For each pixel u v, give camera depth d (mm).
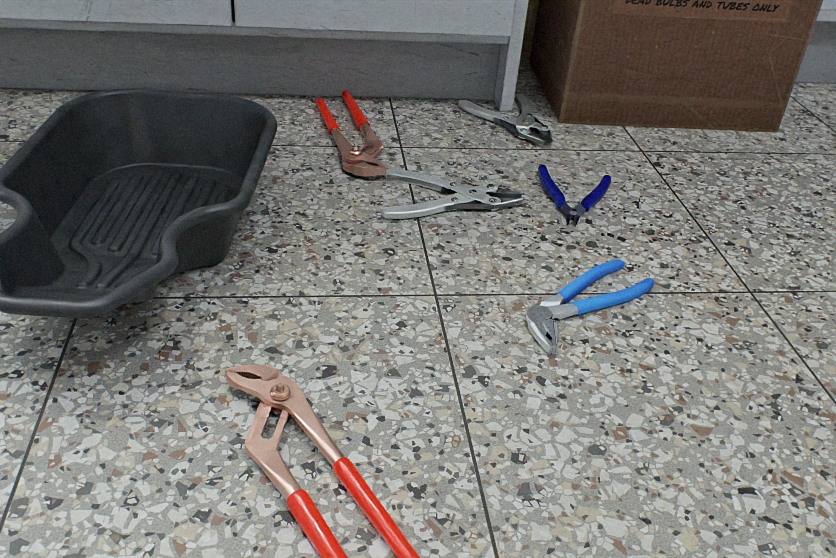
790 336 724
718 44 1027
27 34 1001
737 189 954
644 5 993
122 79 1045
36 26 960
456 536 520
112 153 875
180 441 569
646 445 600
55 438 563
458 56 1081
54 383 607
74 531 502
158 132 885
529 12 1232
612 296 737
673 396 646
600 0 986
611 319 725
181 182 868
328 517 525
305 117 1031
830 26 1227
